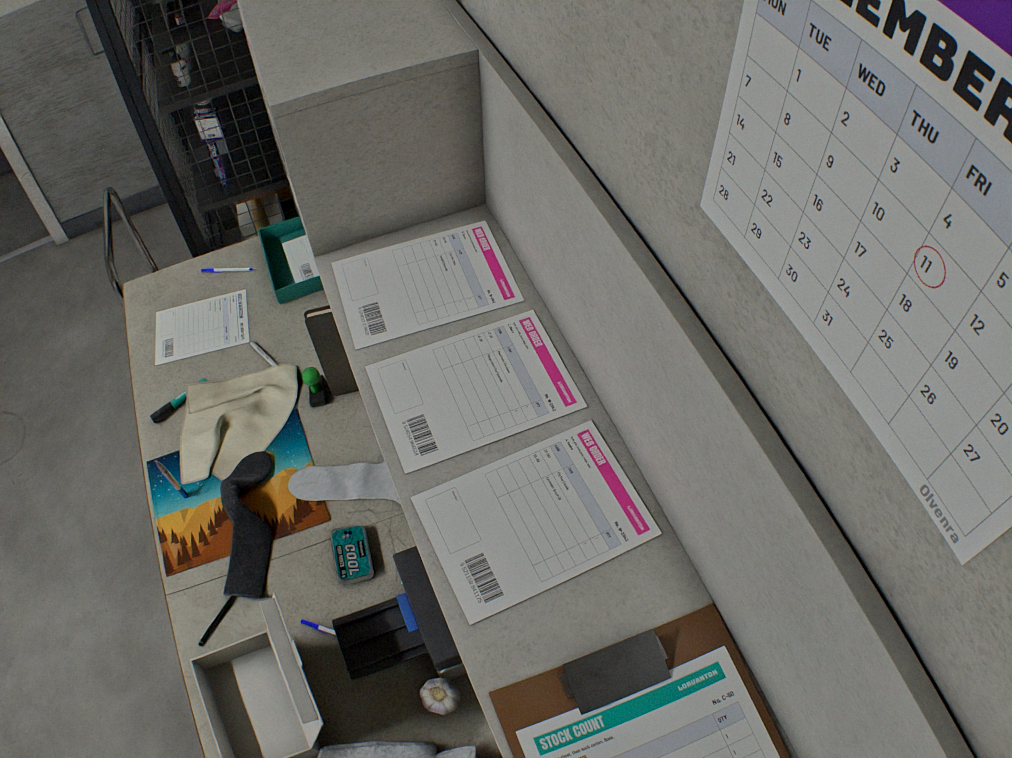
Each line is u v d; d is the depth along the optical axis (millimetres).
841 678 487
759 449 514
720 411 554
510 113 780
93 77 2468
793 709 580
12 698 1839
